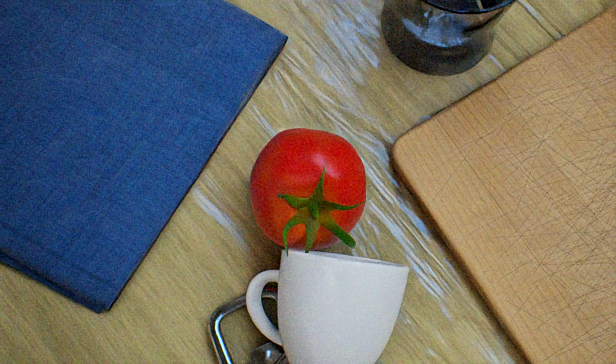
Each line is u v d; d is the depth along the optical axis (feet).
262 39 1.642
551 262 1.559
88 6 1.636
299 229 1.434
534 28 1.760
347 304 1.344
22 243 1.490
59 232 1.502
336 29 1.707
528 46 1.745
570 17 1.778
